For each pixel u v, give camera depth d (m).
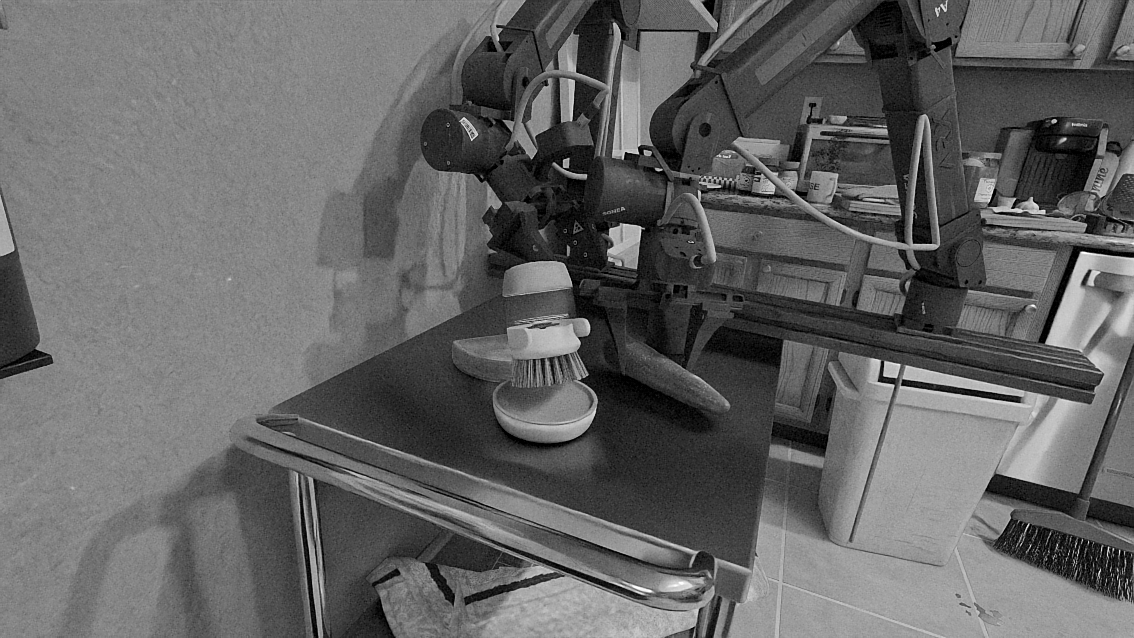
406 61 0.672
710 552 0.361
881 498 1.519
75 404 0.416
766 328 0.756
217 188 0.485
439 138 0.568
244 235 0.517
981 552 1.623
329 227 0.610
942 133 0.583
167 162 0.443
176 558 0.516
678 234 0.544
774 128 2.343
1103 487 1.701
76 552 0.436
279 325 0.574
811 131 1.922
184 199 0.461
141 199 0.430
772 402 0.572
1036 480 1.767
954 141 0.589
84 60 0.381
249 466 0.573
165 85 0.431
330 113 0.582
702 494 0.418
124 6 0.396
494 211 0.549
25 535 0.402
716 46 0.557
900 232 0.669
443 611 0.706
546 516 0.399
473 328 0.711
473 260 0.905
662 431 0.502
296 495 0.520
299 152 0.556
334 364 0.658
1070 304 1.605
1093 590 1.510
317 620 0.573
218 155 0.480
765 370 0.649
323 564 0.562
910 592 1.458
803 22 0.511
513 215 0.545
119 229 0.420
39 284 0.381
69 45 0.372
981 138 2.080
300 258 0.582
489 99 0.605
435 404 0.519
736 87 0.517
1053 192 1.887
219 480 0.543
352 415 0.491
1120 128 1.923
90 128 0.391
